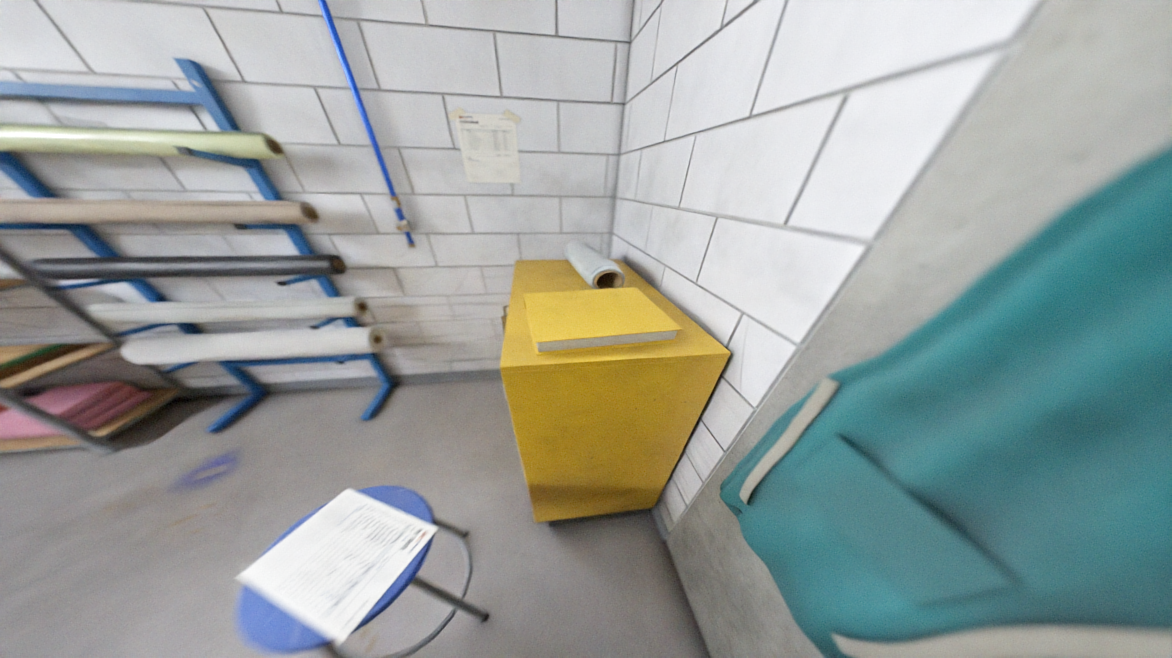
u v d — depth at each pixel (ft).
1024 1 0.766
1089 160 0.700
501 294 5.337
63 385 5.377
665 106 2.710
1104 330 0.624
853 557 1.218
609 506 3.598
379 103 3.450
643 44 3.061
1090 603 0.664
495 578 3.321
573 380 1.964
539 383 1.938
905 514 0.955
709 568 2.657
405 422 5.421
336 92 3.342
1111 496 0.620
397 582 1.893
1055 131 0.741
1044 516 0.722
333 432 5.177
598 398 2.131
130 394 5.245
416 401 5.938
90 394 4.855
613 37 3.346
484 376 6.661
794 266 1.511
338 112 3.454
